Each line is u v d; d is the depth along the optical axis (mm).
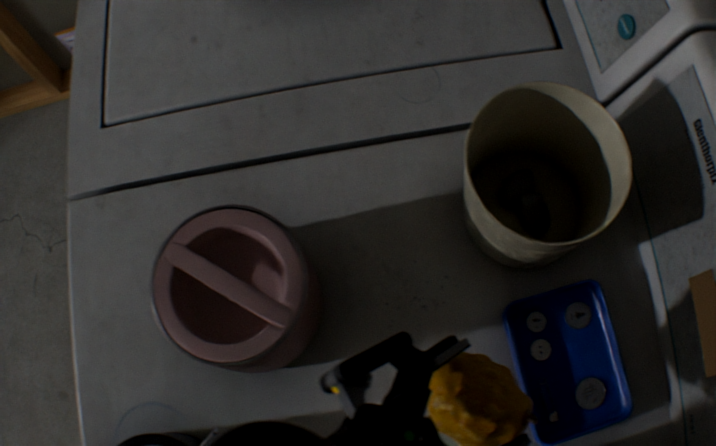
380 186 577
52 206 1608
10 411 1451
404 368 385
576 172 542
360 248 562
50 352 1491
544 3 630
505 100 476
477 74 602
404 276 551
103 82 640
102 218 589
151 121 615
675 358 491
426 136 589
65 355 1486
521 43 608
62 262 1559
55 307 1525
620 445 492
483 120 478
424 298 545
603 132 469
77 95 633
